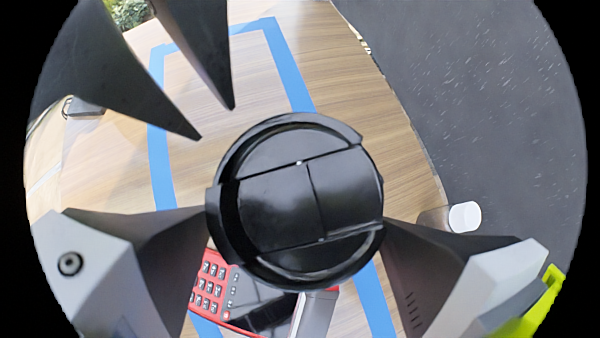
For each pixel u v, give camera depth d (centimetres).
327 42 35.4
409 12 23.6
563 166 9.5
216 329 20.4
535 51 9.3
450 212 21.5
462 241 5.2
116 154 24.7
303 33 35.5
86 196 21.9
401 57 29.2
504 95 15.8
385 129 31.3
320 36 35.7
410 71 28.6
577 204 7.0
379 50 33.7
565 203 9.2
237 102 29.5
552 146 10.9
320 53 34.3
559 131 9.5
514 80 13.8
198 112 28.3
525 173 15.3
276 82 31.3
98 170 23.5
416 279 5.7
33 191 71.8
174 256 5.0
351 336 22.1
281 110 30.0
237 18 35.1
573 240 6.8
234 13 35.6
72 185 21.7
